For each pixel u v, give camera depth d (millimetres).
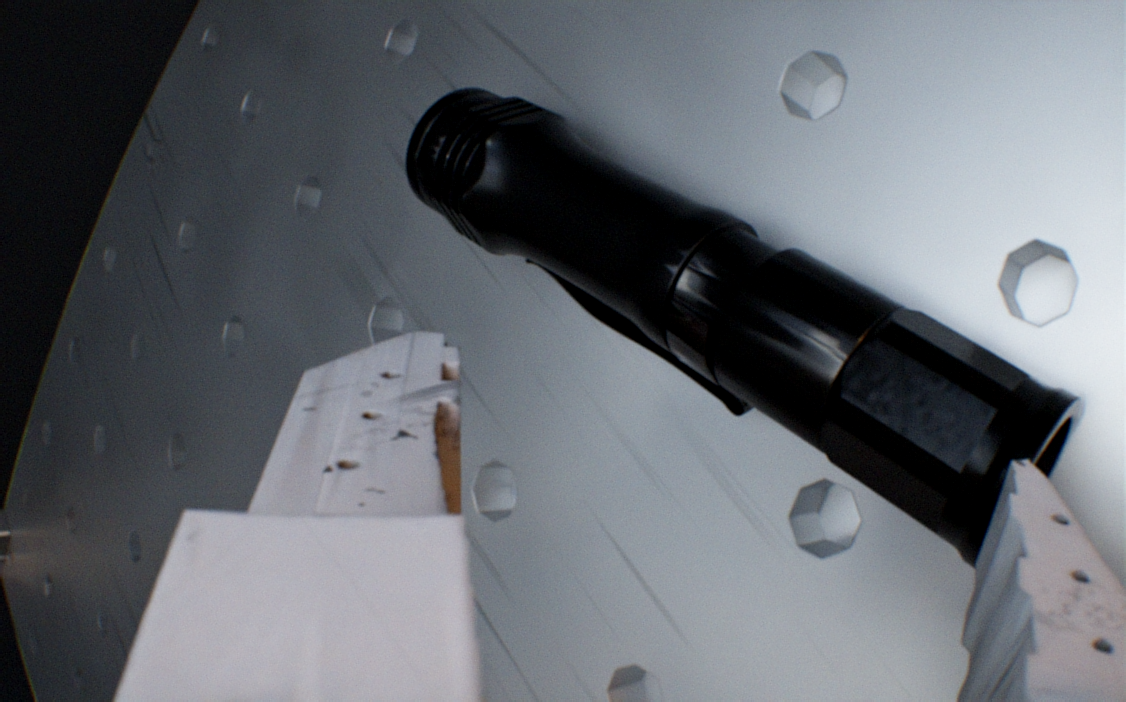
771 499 149
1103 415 113
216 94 287
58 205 333
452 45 209
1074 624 61
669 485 162
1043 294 131
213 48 293
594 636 170
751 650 148
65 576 358
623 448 169
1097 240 115
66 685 360
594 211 146
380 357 100
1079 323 117
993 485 100
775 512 148
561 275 158
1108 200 114
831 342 117
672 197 144
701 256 134
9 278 341
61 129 311
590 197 148
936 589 128
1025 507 78
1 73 278
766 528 149
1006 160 125
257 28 273
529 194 155
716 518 155
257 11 275
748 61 156
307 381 93
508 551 186
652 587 163
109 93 313
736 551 152
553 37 188
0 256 331
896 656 131
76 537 348
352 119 232
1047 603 64
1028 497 80
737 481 153
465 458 196
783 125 151
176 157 303
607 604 169
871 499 137
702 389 159
